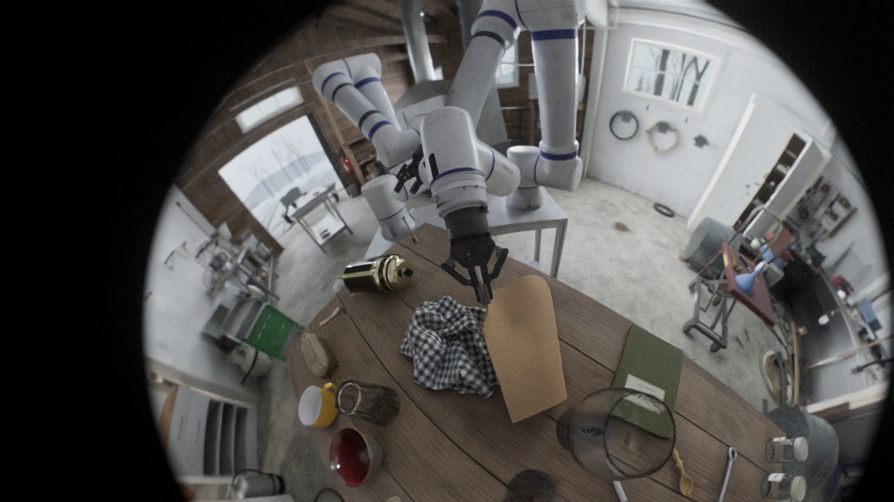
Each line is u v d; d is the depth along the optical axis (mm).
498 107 1397
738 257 940
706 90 811
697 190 1911
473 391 347
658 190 2352
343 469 222
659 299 1502
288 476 743
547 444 306
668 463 265
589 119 2003
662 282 1604
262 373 1113
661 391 323
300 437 932
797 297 1199
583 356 386
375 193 599
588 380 361
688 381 342
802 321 1059
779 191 786
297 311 1610
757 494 174
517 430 321
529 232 1979
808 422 380
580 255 1777
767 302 725
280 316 906
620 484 253
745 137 786
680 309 1445
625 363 358
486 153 268
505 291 422
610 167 2566
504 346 337
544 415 333
